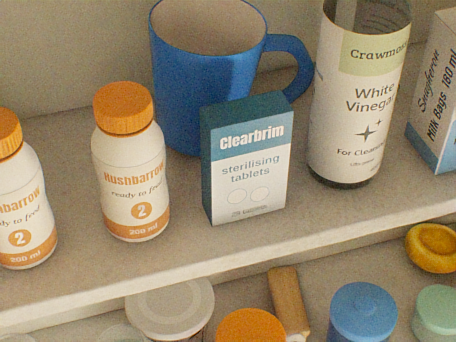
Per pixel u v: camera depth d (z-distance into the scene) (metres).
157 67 0.552
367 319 0.782
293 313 0.841
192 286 0.795
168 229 0.555
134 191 0.504
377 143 0.552
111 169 0.489
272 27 0.658
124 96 0.477
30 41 0.592
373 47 0.481
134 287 0.529
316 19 0.667
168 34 0.589
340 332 0.786
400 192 0.583
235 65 0.532
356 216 0.565
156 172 0.503
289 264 0.931
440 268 0.892
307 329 0.831
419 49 0.715
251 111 0.498
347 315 0.786
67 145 0.619
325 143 0.553
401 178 0.594
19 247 0.507
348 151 0.549
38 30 0.588
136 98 0.476
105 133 0.477
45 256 0.529
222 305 0.888
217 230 0.555
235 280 0.914
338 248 0.940
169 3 0.574
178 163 0.604
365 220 0.562
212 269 0.543
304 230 0.555
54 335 0.858
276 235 0.552
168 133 0.593
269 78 0.683
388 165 0.604
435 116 0.573
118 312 0.881
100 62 0.628
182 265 0.532
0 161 0.458
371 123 0.531
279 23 0.657
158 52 0.539
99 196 0.534
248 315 0.782
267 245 0.545
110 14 0.598
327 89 0.520
